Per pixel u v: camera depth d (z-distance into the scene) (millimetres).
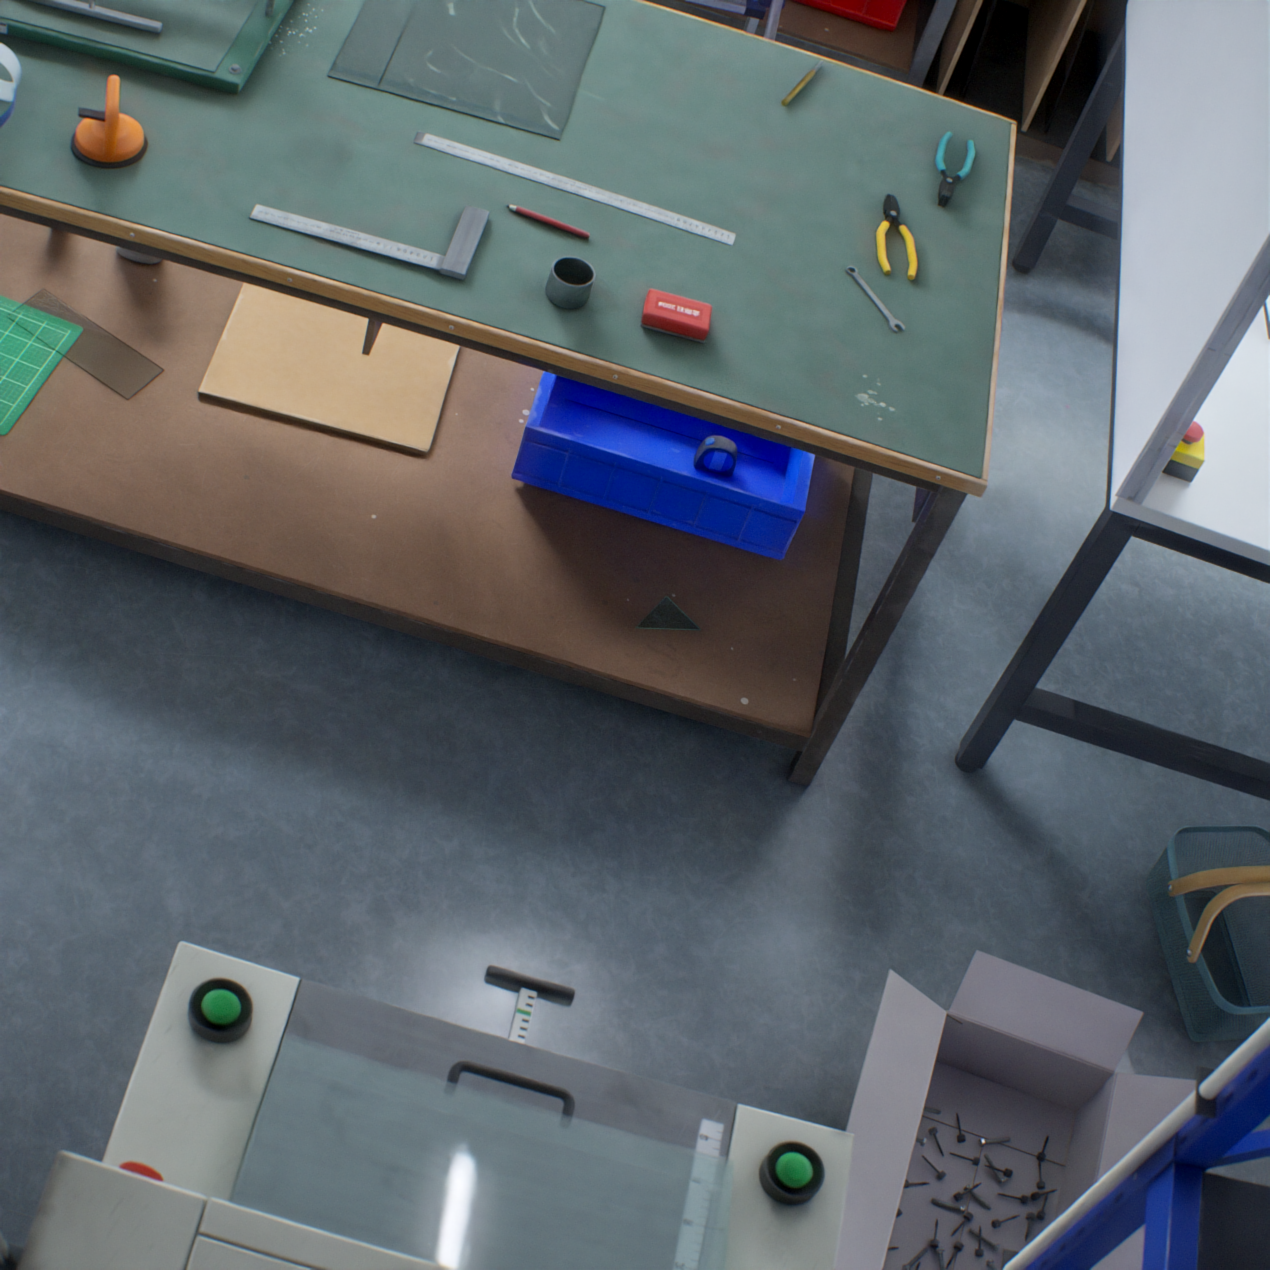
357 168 2992
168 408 3521
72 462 3398
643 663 3426
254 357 3627
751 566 3615
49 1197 1553
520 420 3699
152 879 3115
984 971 3111
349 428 3576
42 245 3694
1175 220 3141
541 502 3590
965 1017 3128
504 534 3526
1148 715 3816
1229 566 3115
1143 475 3011
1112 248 4697
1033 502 4094
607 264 2986
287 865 3190
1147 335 3118
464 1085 2055
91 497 3362
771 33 3907
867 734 3628
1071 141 4269
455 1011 3105
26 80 2954
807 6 4769
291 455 3522
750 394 2888
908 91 3455
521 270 2935
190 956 2068
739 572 3600
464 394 3706
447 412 3669
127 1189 1575
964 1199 3099
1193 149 3148
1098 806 3652
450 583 3432
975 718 3577
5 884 3044
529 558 3506
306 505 3462
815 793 3521
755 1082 3150
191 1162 1930
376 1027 2071
